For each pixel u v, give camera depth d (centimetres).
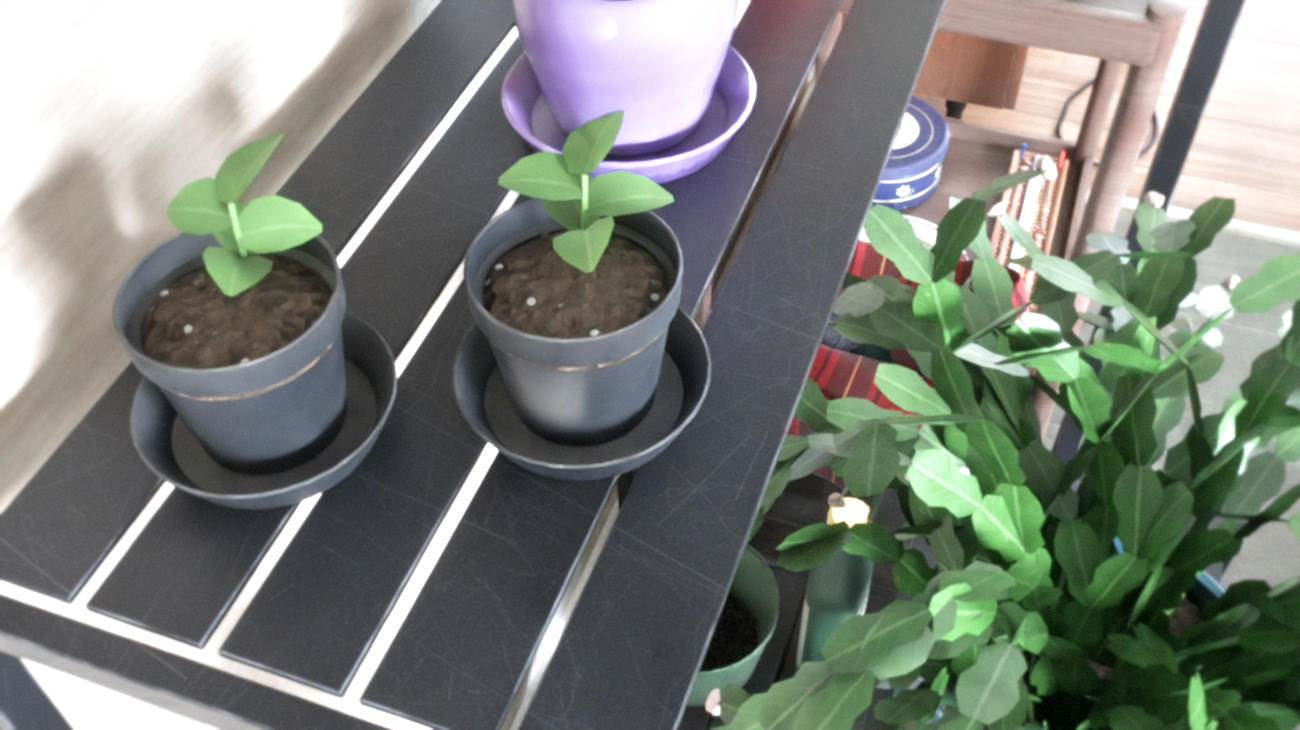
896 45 64.5
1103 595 72.6
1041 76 220.4
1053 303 82.0
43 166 49.1
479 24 66.4
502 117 60.9
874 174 57.6
